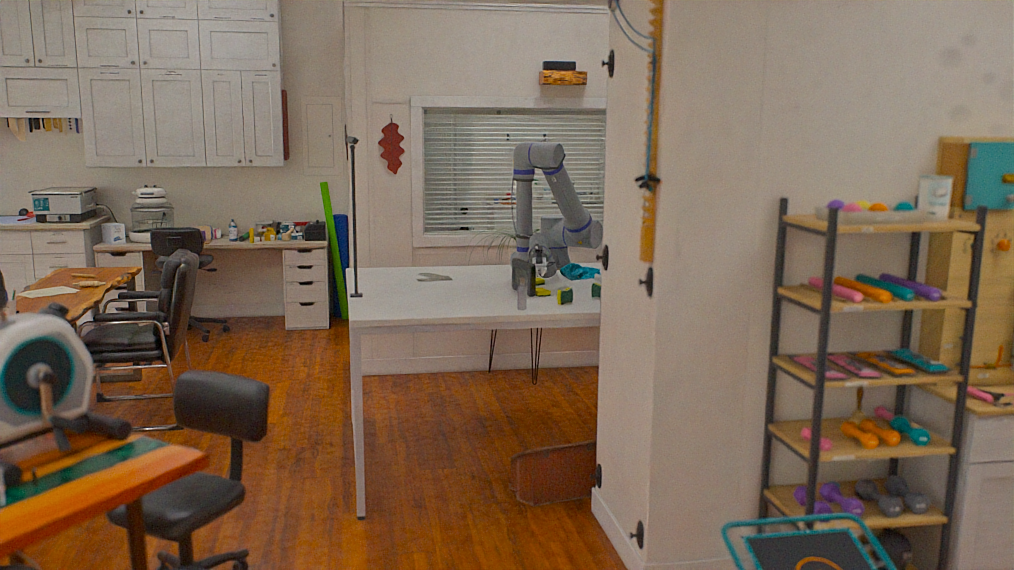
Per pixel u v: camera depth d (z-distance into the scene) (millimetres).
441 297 4304
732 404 3360
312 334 7325
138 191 7180
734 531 3467
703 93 3107
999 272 3297
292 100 7656
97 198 7533
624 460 3652
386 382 6050
